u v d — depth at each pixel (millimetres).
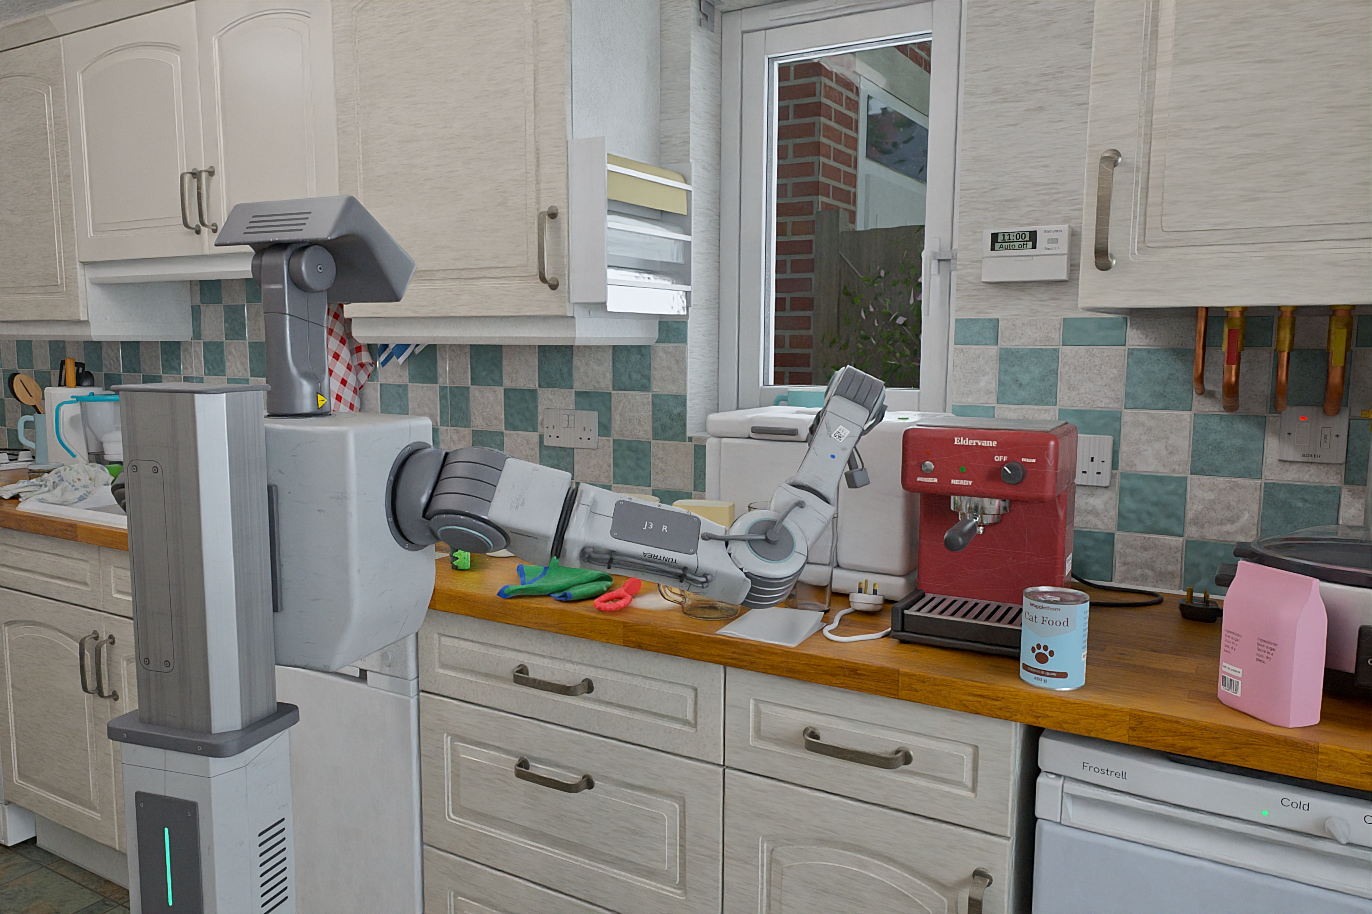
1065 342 1700
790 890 1400
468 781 1704
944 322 1937
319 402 1163
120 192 2517
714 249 2153
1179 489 1633
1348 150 1154
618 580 1719
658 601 1579
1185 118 1234
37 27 2593
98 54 2505
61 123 2618
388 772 1796
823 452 1247
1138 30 1251
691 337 2094
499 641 1635
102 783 2309
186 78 2339
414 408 2503
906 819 1301
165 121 2396
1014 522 1387
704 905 1478
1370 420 1493
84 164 2588
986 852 1250
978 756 1246
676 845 1498
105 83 2503
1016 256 1713
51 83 2623
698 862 1476
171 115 2382
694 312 2098
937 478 1329
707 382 2165
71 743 2363
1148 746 1121
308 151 2158
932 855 1287
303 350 1159
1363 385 1493
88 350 3219
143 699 1037
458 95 1925
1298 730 1073
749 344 2157
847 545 1589
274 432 1075
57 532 2264
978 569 1418
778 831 1401
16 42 2671
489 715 1663
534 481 1108
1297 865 1088
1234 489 1593
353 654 1106
